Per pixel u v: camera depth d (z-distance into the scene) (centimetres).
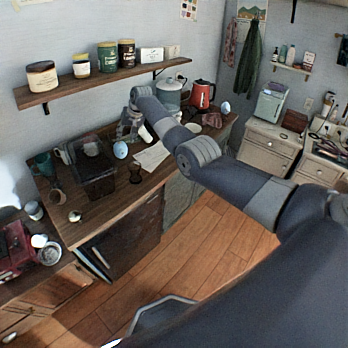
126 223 67.7
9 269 39.4
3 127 59.2
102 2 75.8
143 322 53.5
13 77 57.6
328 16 103.9
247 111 183.6
